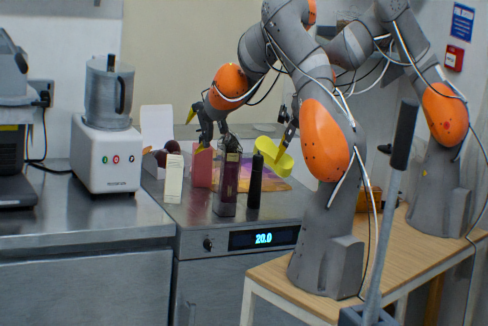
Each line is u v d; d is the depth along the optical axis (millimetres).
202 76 3987
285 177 3458
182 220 3084
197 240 3075
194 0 3871
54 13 3305
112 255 2915
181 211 3160
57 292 2835
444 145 3314
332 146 2628
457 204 3357
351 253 2691
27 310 2791
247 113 4168
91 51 3426
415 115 1365
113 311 2968
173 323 3112
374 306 1471
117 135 3092
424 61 3307
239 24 4026
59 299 2845
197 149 3306
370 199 4019
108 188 3110
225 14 3973
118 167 3112
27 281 2767
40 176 3209
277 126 4186
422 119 4193
